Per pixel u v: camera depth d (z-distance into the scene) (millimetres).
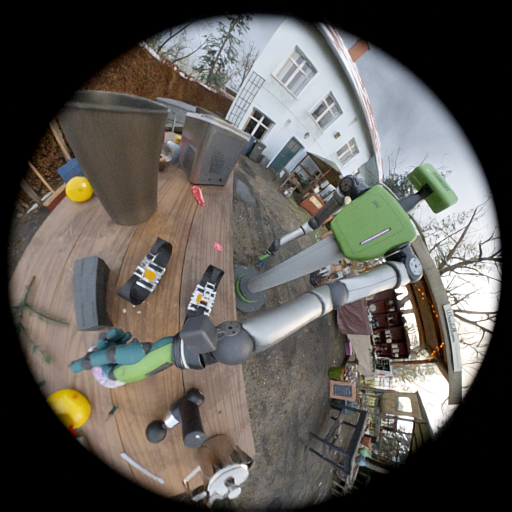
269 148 3715
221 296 321
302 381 1090
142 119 55
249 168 3087
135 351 76
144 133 75
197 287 273
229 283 354
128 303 170
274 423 638
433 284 519
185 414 94
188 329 67
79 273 85
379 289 231
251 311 1116
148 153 111
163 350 97
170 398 129
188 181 419
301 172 4859
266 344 149
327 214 551
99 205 163
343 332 1836
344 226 379
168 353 99
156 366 84
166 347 102
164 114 75
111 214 161
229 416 164
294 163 4398
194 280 293
